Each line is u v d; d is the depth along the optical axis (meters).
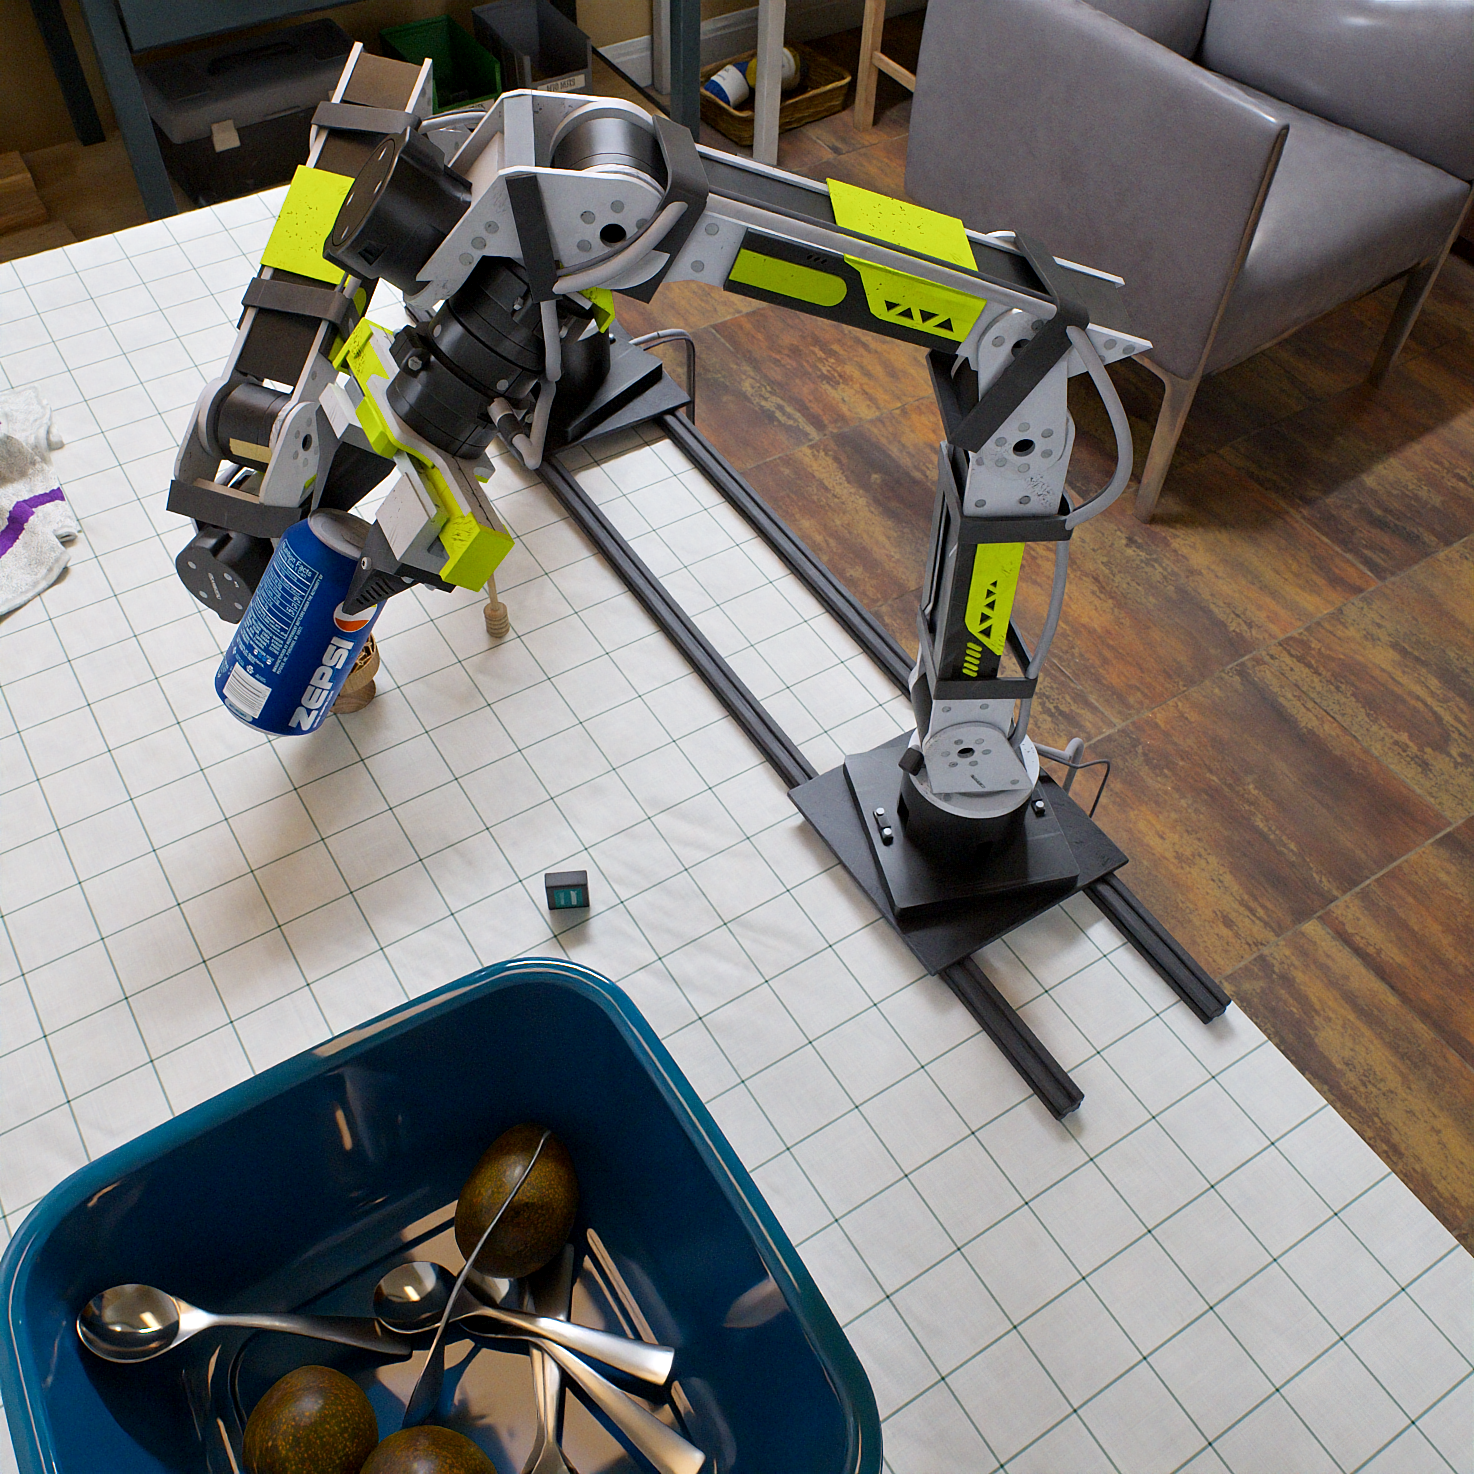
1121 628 2.278
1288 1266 0.891
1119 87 2.041
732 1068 0.965
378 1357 0.838
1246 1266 0.890
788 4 3.431
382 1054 0.815
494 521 0.666
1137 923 1.024
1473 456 2.577
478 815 1.092
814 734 1.152
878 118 3.291
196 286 1.519
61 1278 0.747
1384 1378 0.851
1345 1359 0.857
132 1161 0.758
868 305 0.659
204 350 1.449
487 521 0.661
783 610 1.240
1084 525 2.430
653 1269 0.862
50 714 1.143
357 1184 0.865
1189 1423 0.831
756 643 1.214
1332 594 2.341
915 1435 0.823
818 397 2.631
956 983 0.994
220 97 2.460
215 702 1.156
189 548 0.934
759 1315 0.766
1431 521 2.462
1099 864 1.048
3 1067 0.951
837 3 3.499
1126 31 2.026
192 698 1.158
